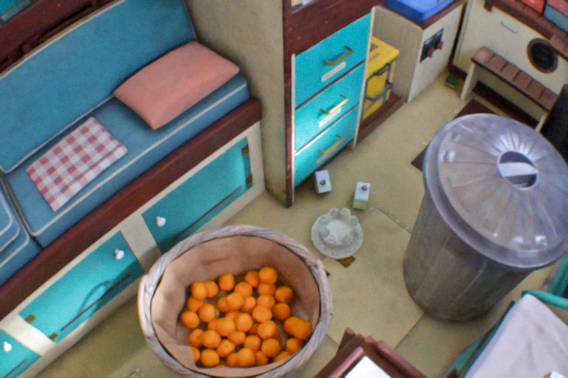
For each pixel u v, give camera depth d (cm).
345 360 62.7
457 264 107.2
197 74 119.3
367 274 149.8
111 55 118.6
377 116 185.9
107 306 137.8
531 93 166.5
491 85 199.1
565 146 169.8
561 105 159.0
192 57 123.1
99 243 117.7
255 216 165.3
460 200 98.2
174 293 132.6
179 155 120.5
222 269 143.3
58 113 113.9
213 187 144.9
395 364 62.3
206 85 120.0
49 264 103.5
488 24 178.4
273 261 138.4
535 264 89.6
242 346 133.8
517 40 170.5
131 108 119.9
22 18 97.8
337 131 160.6
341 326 138.9
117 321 140.8
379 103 189.1
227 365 130.0
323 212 165.7
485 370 76.5
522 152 103.6
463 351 123.0
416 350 132.4
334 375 61.3
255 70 125.9
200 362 130.6
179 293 135.5
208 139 125.1
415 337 135.1
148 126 119.2
